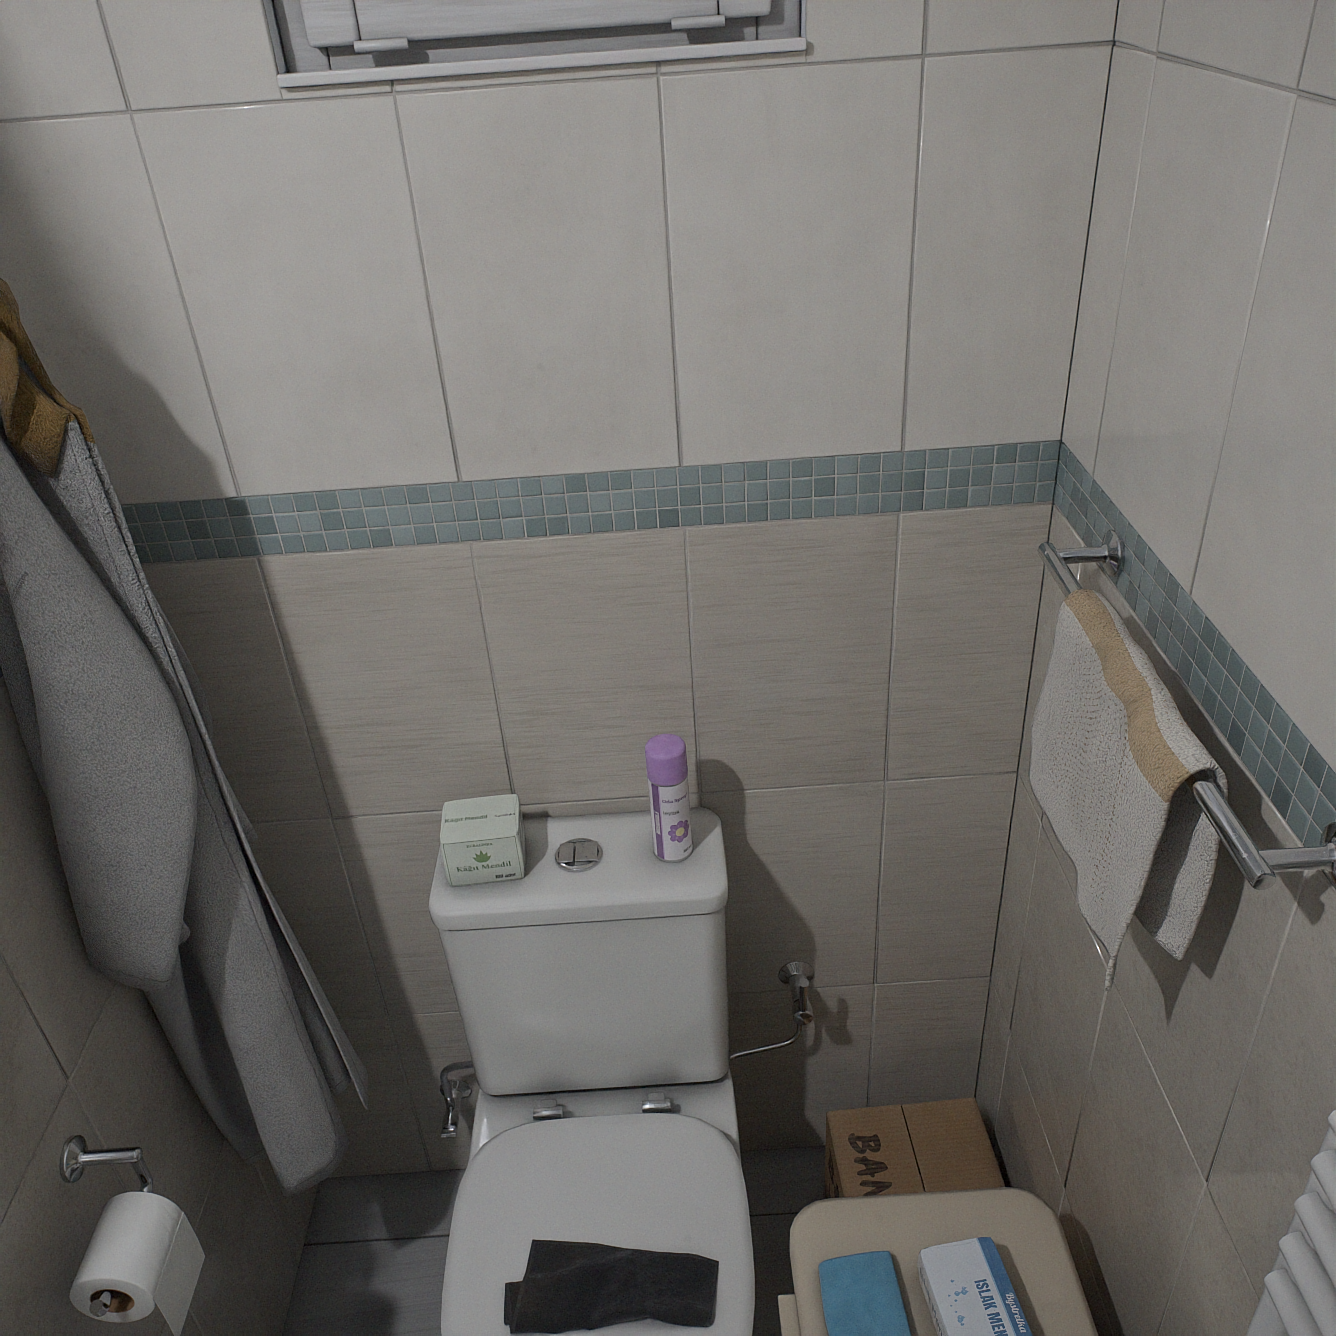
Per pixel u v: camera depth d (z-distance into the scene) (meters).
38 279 1.193
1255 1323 0.799
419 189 1.158
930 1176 1.740
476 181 1.155
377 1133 1.968
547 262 1.200
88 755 1.151
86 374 1.248
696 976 1.525
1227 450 0.937
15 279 1.192
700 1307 1.341
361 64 1.125
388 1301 1.845
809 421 1.303
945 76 1.118
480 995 1.532
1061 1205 1.526
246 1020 1.415
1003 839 1.652
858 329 1.248
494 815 1.475
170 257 1.187
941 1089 1.952
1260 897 0.934
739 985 1.798
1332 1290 0.697
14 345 0.997
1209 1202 1.067
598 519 1.360
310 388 1.264
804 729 1.535
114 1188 1.330
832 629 1.452
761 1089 1.937
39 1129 1.188
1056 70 1.118
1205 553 0.988
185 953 1.426
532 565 1.390
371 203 1.164
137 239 1.175
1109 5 1.089
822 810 1.612
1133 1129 1.246
